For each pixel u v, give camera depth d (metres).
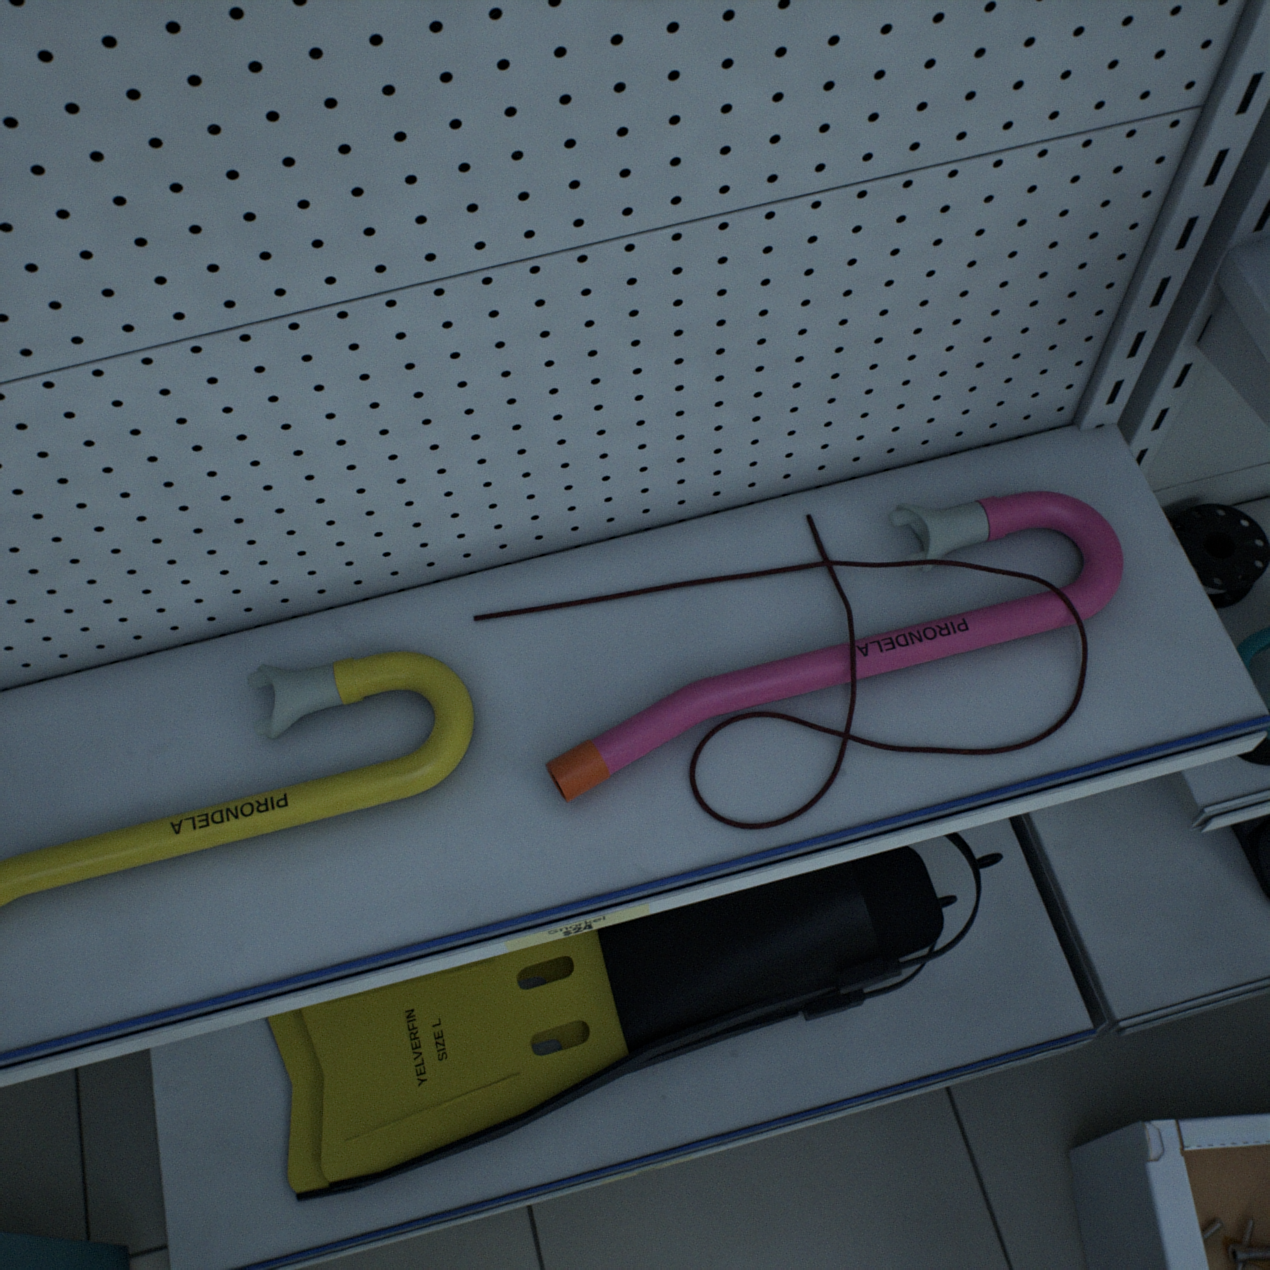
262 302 0.640
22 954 0.796
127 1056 1.448
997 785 0.814
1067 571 0.879
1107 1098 1.377
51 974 0.790
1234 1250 1.288
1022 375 0.867
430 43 0.539
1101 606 0.848
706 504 0.907
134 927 0.800
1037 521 0.877
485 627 0.882
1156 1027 1.407
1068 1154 1.355
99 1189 1.386
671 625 0.876
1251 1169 1.336
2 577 0.777
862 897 1.156
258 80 0.534
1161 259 0.777
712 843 0.806
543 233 0.648
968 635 0.836
